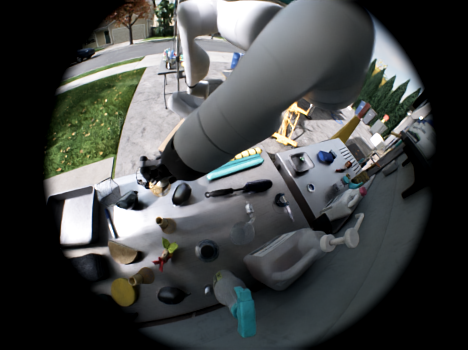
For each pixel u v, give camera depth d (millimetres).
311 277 262
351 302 98
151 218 405
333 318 94
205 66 352
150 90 2365
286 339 93
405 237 122
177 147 137
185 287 299
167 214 433
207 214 474
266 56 64
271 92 72
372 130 4431
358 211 488
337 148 975
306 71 53
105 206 358
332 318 95
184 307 253
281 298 229
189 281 316
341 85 59
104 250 267
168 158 154
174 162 149
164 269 316
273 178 638
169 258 319
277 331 117
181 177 167
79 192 310
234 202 527
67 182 849
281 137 2081
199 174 162
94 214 298
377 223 265
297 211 560
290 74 59
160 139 1657
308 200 607
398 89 3674
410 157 194
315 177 709
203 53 308
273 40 56
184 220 439
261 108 82
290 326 119
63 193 256
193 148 125
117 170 1231
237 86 85
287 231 496
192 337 135
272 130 107
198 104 167
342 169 792
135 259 288
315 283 216
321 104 96
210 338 132
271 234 478
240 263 392
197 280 325
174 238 391
